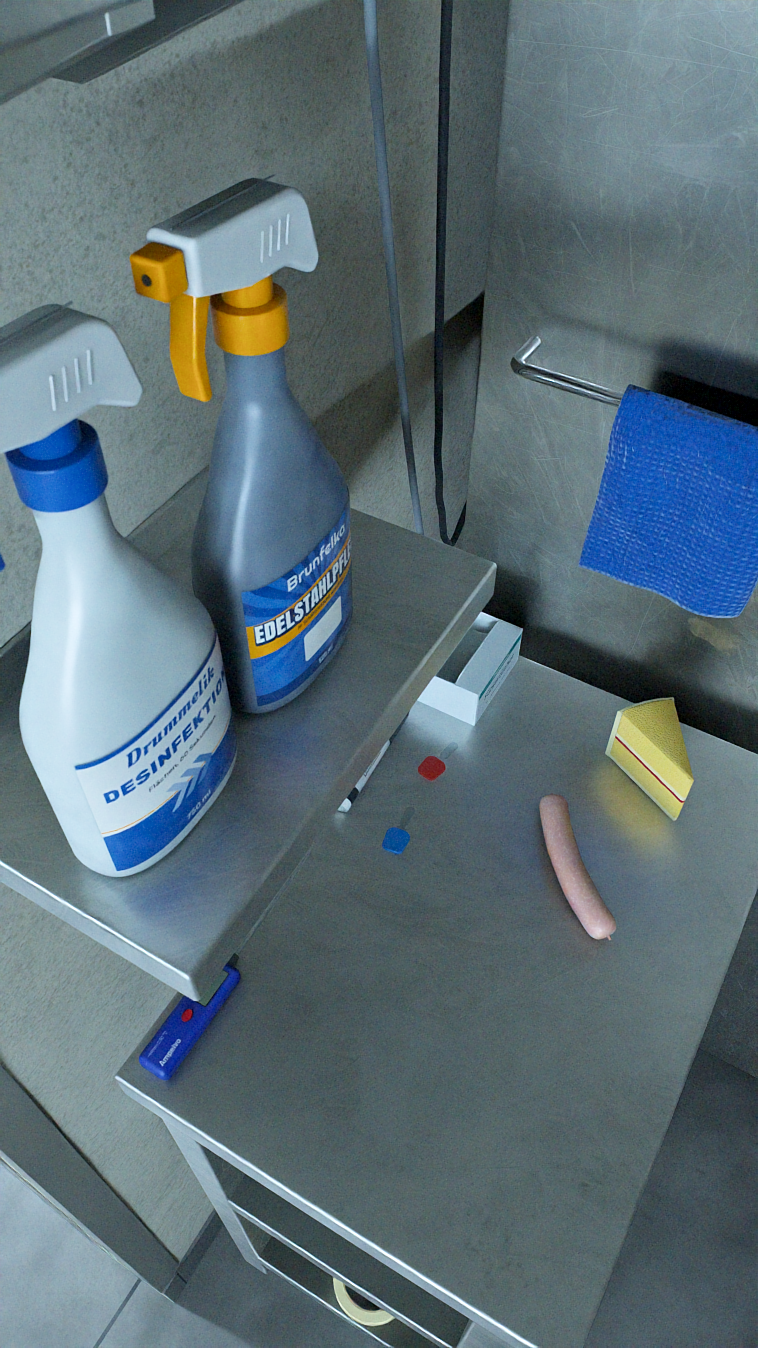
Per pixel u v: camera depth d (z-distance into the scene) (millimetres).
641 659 1018
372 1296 977
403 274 790
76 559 365
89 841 452
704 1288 1407
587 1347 1359
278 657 517
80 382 324
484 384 886
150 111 483
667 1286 1409
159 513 618
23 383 303
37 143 431
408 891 879
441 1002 812
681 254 715
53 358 310
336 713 552
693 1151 1533
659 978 826
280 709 553
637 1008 809
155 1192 1143
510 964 834
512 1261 686
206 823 504
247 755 532
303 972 828
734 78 620
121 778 423
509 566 1025
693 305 737
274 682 529
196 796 484
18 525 518
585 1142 739
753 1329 1372
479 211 870
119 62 395
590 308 782
